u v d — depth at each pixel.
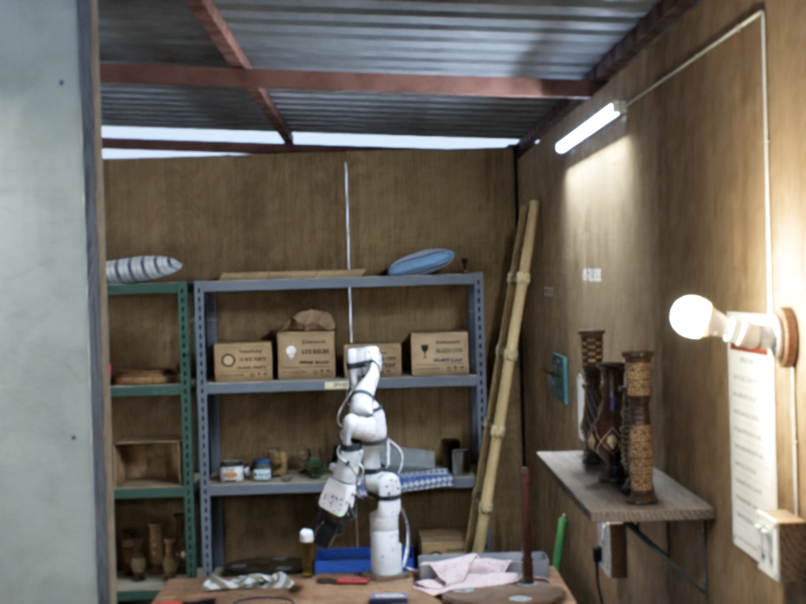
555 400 5.494
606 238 4.150
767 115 2.409
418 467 6.426
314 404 6.698
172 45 4.222
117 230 6.674
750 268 2.554
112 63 4.629
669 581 3.377
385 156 6.686
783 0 2.303
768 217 2.410
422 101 5.368
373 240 6.691
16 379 2.110
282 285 6.229
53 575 2.115
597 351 3.581
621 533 3.969
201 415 6.230
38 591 2.115
